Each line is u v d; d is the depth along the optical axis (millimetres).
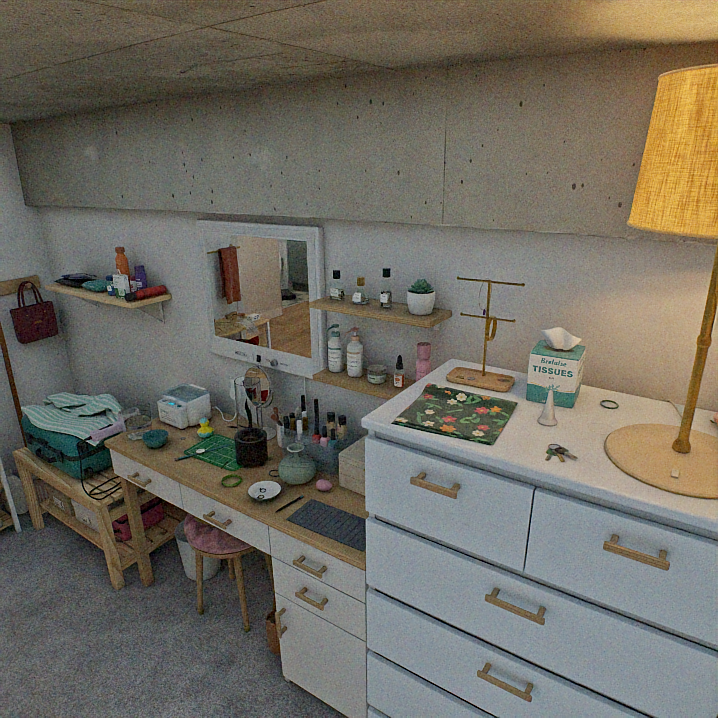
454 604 1254
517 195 1368
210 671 1995
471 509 1147
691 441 1084
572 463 1046
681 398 1348
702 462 1005
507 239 1487
